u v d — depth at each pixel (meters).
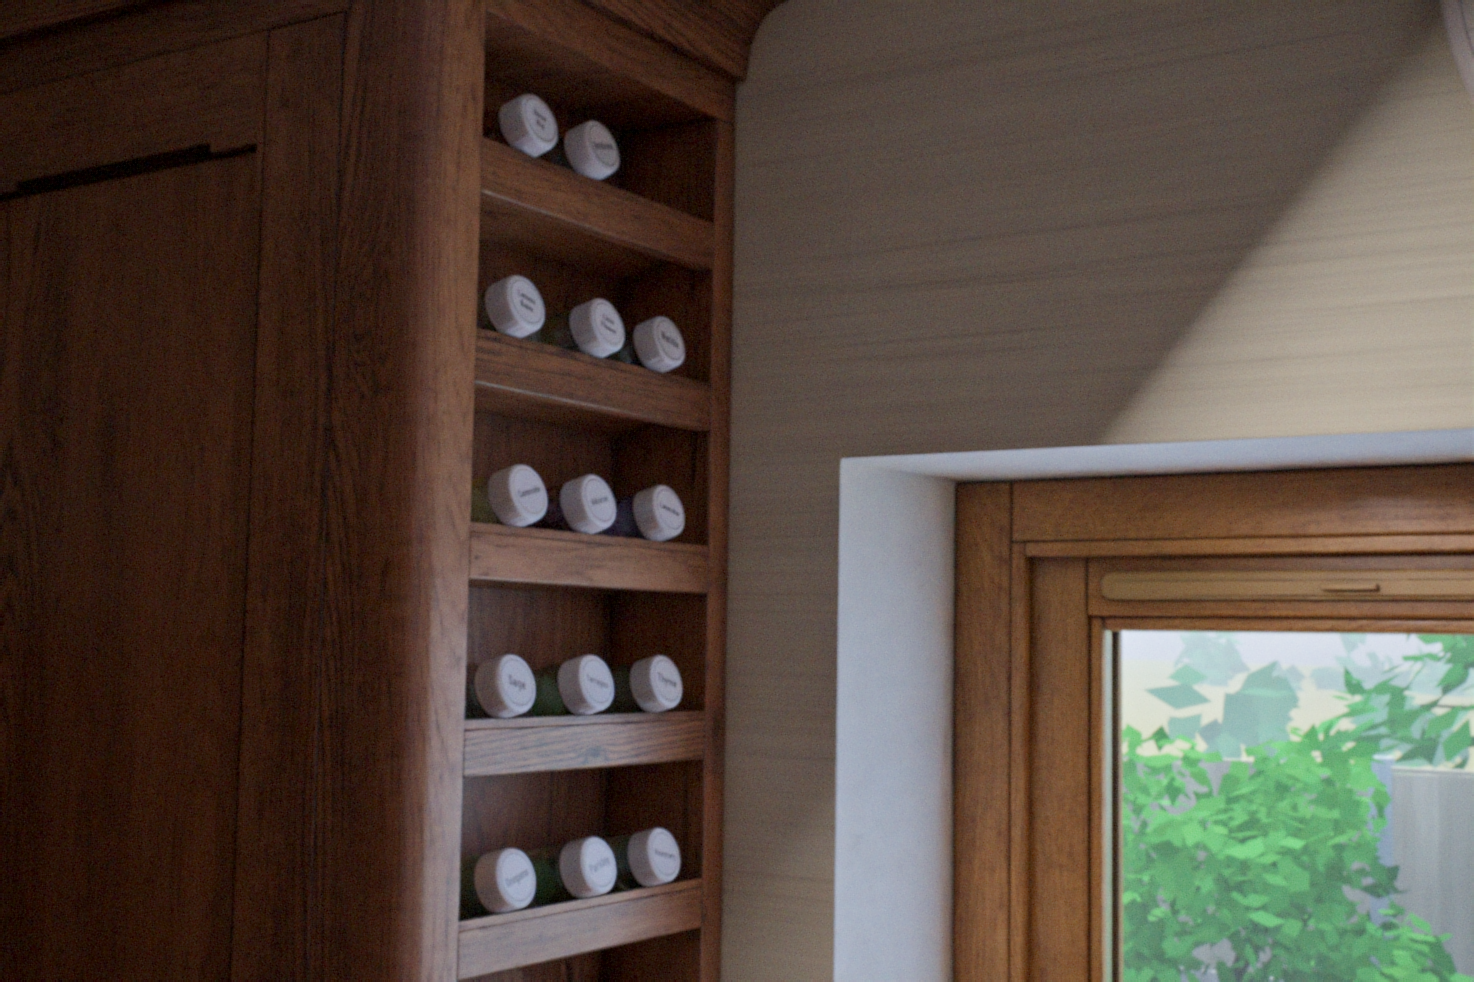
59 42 1.299
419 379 1.085
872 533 1.354
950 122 1.289
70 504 1.257
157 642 1.195
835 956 1.286
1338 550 1.302
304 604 1.111
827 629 1.309
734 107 1.387
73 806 1.228
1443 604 1.274
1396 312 1.109
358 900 1.066
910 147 1.305
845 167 1.333
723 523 1.353
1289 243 1.149
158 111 1.226
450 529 1.094
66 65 1.292
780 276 1.357
